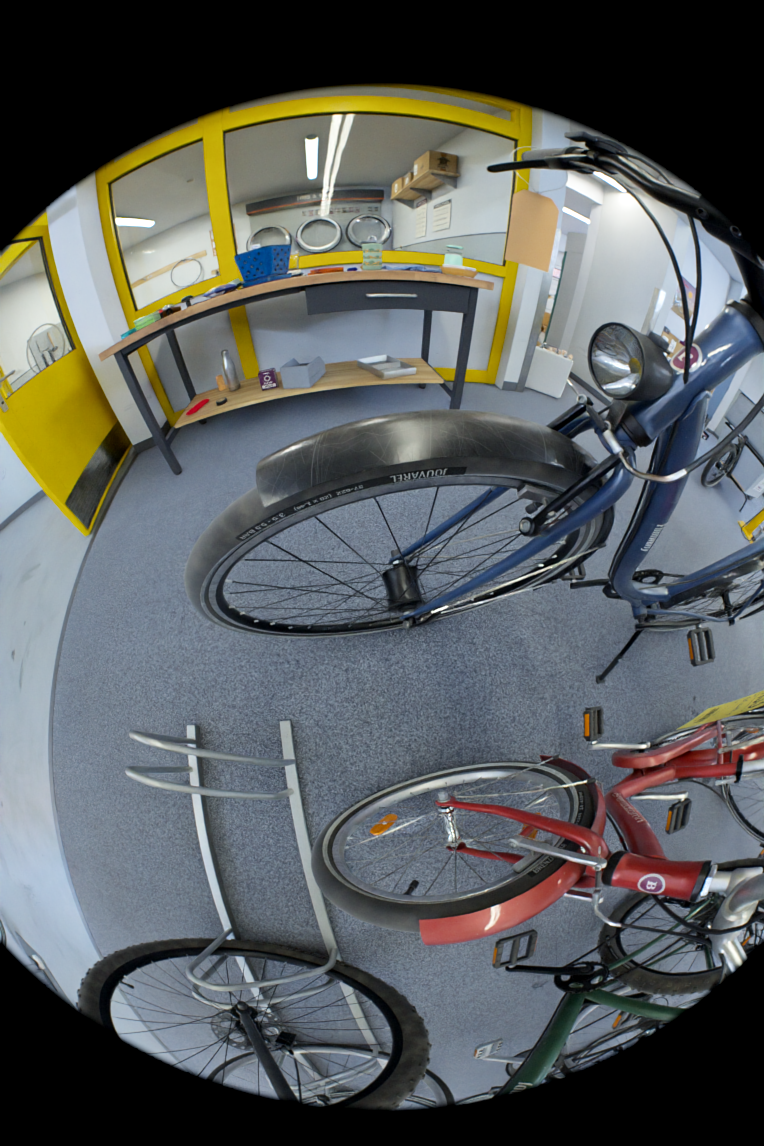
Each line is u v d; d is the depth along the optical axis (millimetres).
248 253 468
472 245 1089
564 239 2167
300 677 779
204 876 475
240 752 673
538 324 1197
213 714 718
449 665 795
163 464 1311
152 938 281
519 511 1078
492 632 840
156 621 851
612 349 111
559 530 254
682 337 1297
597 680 747
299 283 600
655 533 270
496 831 572
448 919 169
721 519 1224
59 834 388
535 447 177
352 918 452
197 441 1394
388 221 1954
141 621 849
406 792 586
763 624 794
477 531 1021
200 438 1409
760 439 694
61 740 594
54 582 941
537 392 1749
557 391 1664
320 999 261
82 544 1053
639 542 305
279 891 484
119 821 506
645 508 247
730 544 1100
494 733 702
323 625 737
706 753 319
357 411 1448
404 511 1063
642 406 136
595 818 243
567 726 696
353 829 462
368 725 720
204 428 1470
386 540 998
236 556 267
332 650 817
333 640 831
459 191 683
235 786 626
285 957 329
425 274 621
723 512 1278
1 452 779
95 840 439
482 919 161
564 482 222
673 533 1082
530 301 1053
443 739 700
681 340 1238
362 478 190
